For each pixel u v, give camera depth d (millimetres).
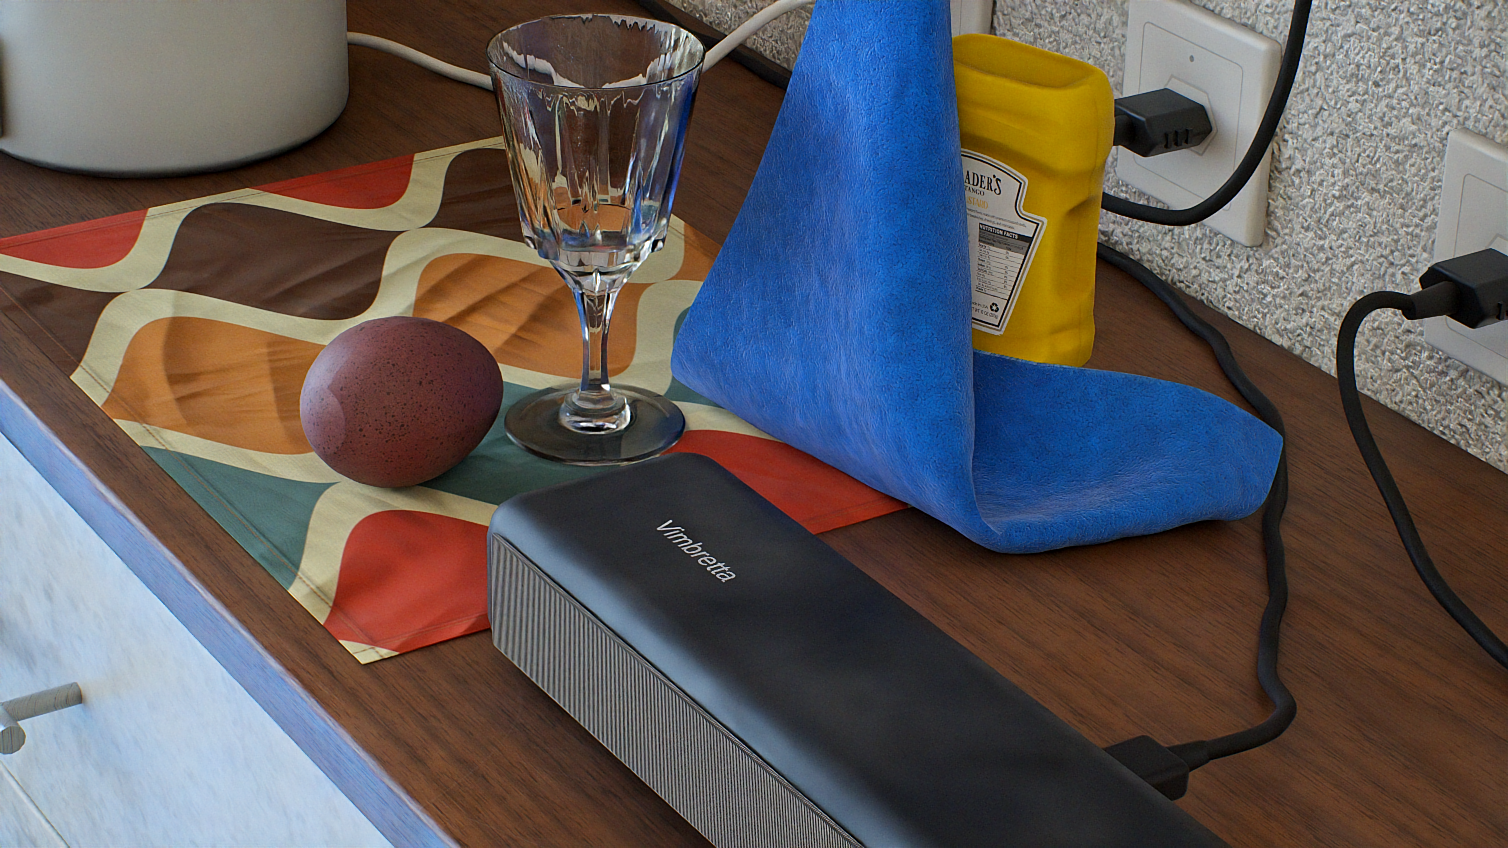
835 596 982
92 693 1232
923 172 1108
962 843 867
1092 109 1126
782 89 1526
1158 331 1298
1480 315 1137
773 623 967
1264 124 1181
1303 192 1263
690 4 1621
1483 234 1171
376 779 1004
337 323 1285
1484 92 1168
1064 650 1076
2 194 1394
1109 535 1134
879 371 1119
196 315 1289
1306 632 1090
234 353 1259
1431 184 1201
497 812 983
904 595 1106
